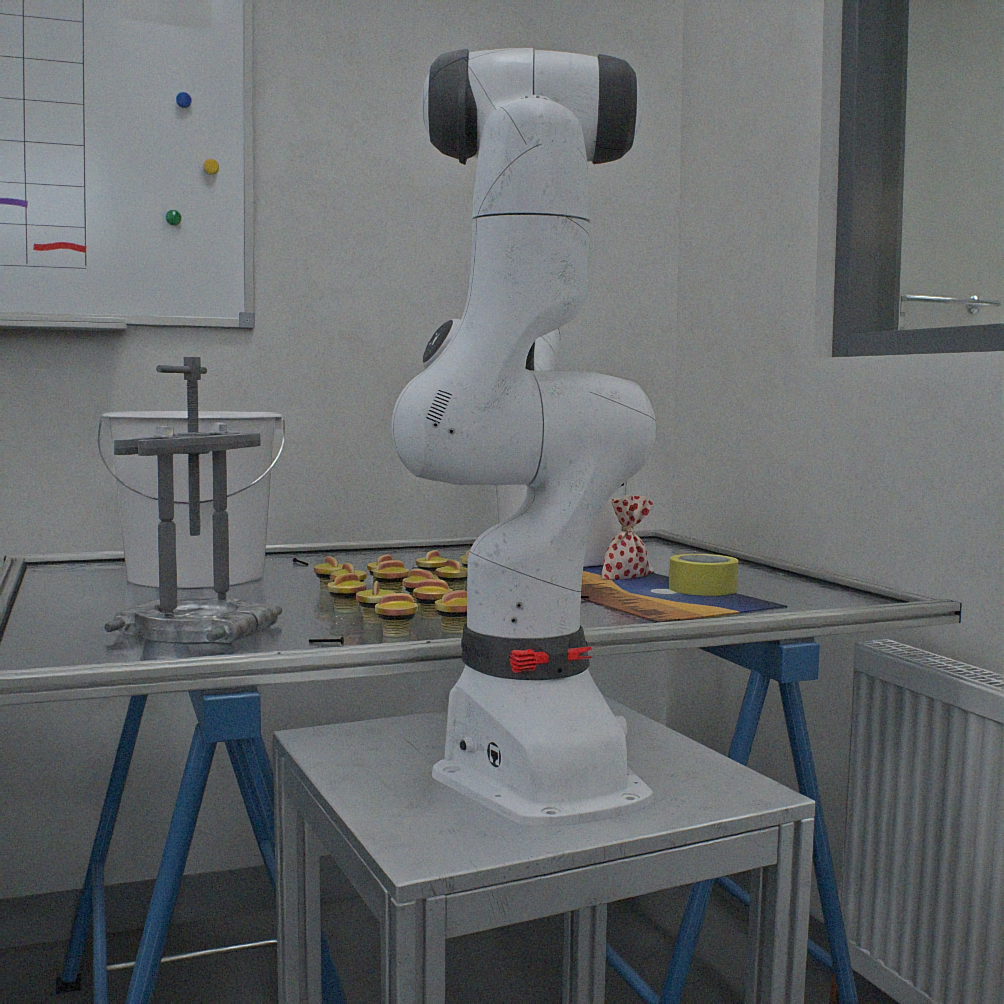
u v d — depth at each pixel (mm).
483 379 950
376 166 2132
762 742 2143
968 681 1501
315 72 2069
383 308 2166
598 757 939
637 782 983
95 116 1922
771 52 2047
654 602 1535
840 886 1921
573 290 964
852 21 1883
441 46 2154
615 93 1008
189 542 1593
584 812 910
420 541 2067
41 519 1970
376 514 2205
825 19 1899
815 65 1924
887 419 1781
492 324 954
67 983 1873
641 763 1059
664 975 1963
